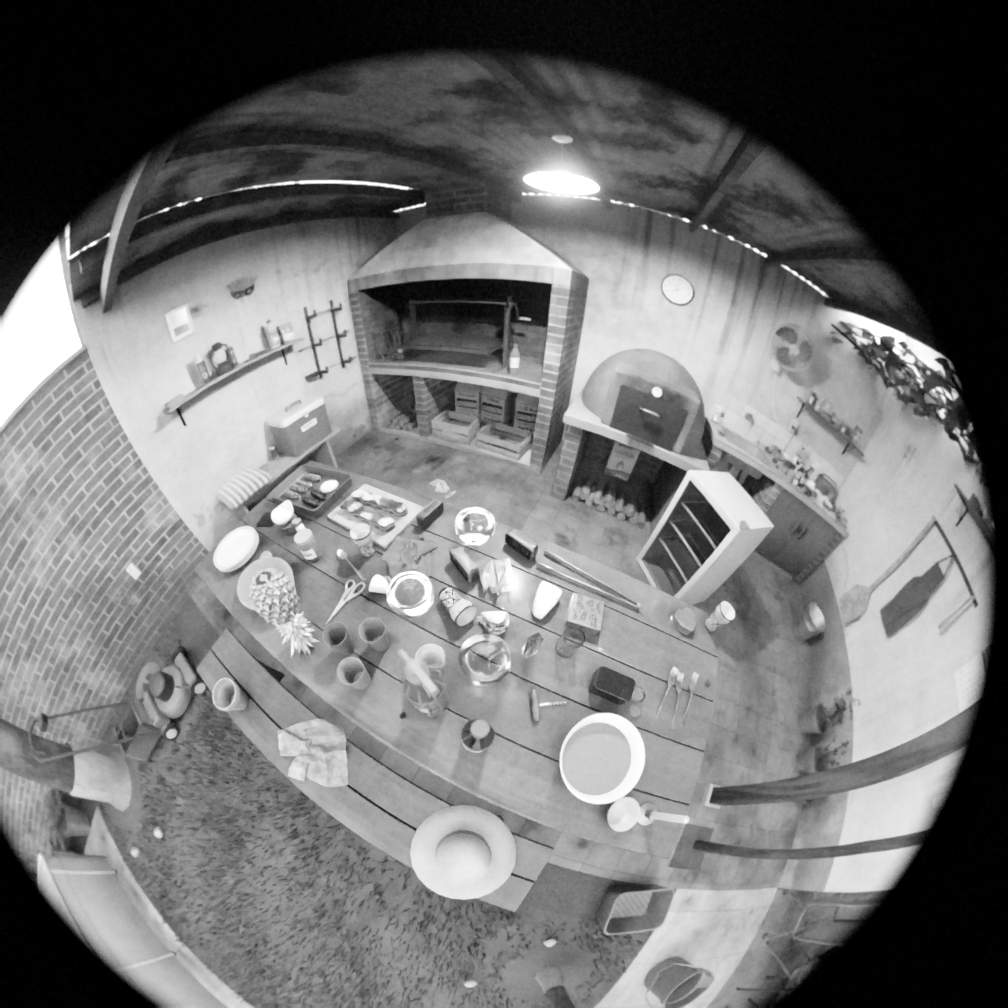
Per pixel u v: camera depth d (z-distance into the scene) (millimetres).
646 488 2569
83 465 691
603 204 844
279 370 1799
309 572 1054
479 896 633
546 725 747
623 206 843
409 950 650
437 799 864
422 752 709
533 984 473
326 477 1400
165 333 803
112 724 1089
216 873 724
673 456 1571
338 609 954
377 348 2431
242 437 1822
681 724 704
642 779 627
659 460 2423
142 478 1168
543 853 728
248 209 484
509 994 433
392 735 734
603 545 2123
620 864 914
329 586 1017
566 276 1213
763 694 1340
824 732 911
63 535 666
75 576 808
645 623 922
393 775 911
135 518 1210
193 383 1215
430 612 959
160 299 604
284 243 1027
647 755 667
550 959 587
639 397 1448
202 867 704
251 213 555
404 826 798
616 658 852
